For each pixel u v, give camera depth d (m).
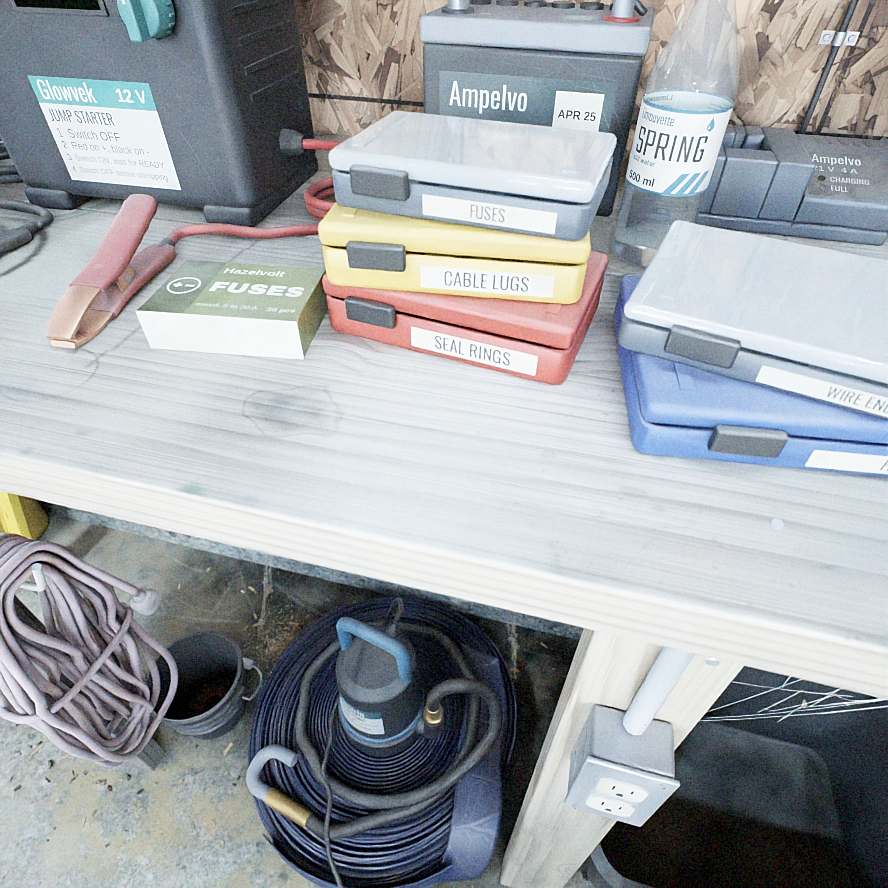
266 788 0.968
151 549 1.416
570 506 0.294
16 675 0.611
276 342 0.379
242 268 0.419
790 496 0.300
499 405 0.353
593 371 0.379
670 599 0.256
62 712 0.717
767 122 0.637
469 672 1.080
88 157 0.522
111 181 0.533
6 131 0.523
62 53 0.464
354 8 0.664
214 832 0.987
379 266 0.346
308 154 0.608
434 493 0.300
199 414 0.345
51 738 0.692
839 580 0.263
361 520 0.287
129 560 1.392
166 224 0.546
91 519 1.457
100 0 0.429
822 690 0.954
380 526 0.284
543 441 0.330
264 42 0.496
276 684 1.112
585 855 0.695
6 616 0.598
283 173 0.563
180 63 0.449
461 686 0.879
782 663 0.264
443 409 0.350
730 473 0.312
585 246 0.328
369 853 0.919
